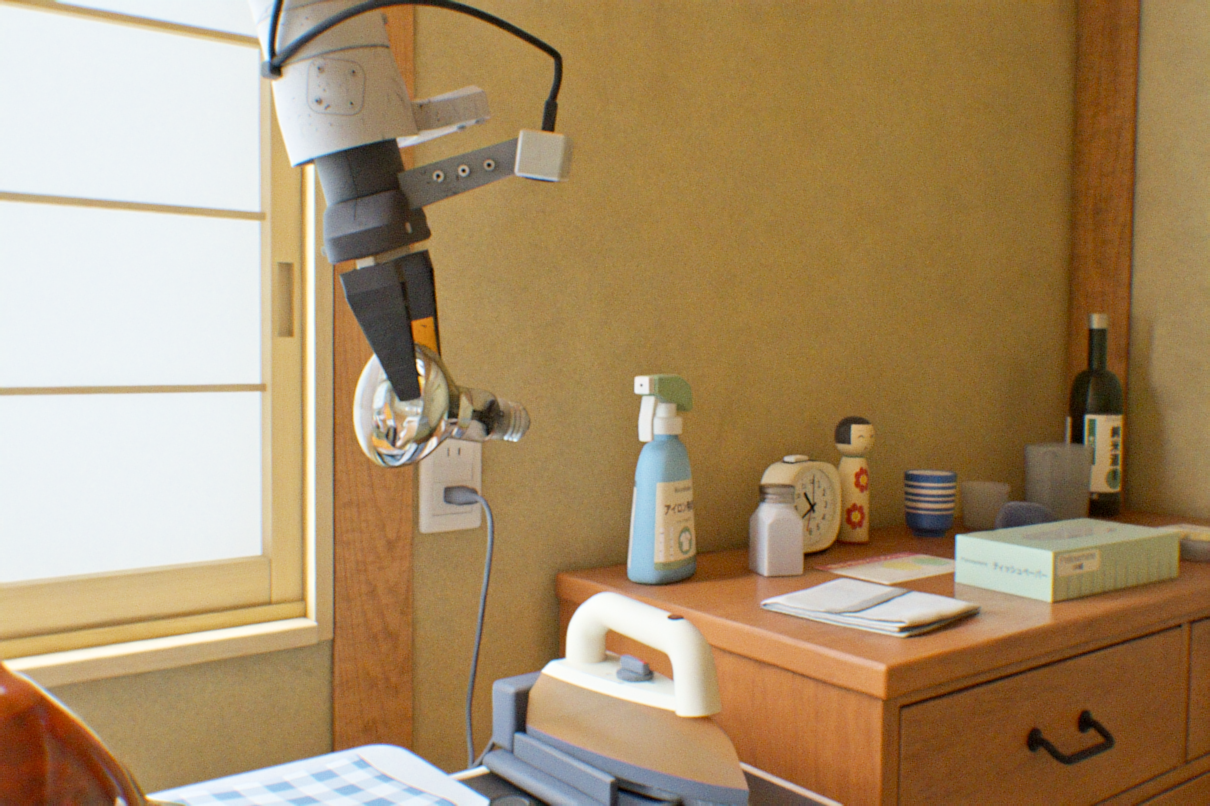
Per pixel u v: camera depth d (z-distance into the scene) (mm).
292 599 1083
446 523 1157
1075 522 1299
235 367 1066
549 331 1233
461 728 1187
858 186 1532
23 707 530
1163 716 1181
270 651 1056
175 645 982
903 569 1262
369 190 644
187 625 1017
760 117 1414
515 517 1217
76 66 971
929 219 1629
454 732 1182
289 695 1070
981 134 1696
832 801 895
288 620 1070
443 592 1167
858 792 917
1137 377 1785
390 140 653
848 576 1229
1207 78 1691
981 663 959
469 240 1167
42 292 963
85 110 977
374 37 635
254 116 1067
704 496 1384
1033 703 1029
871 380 1566
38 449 966
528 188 1209
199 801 819
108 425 1000
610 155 1273
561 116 1230
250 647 1022
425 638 1156
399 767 891
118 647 970
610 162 1274
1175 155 1731
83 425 987
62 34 963
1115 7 1788
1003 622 1029
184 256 1033
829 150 1494
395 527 1120
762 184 1421
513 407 724
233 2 1050
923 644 950
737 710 1026
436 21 1133
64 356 975
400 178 655
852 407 1544
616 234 1284
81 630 966
